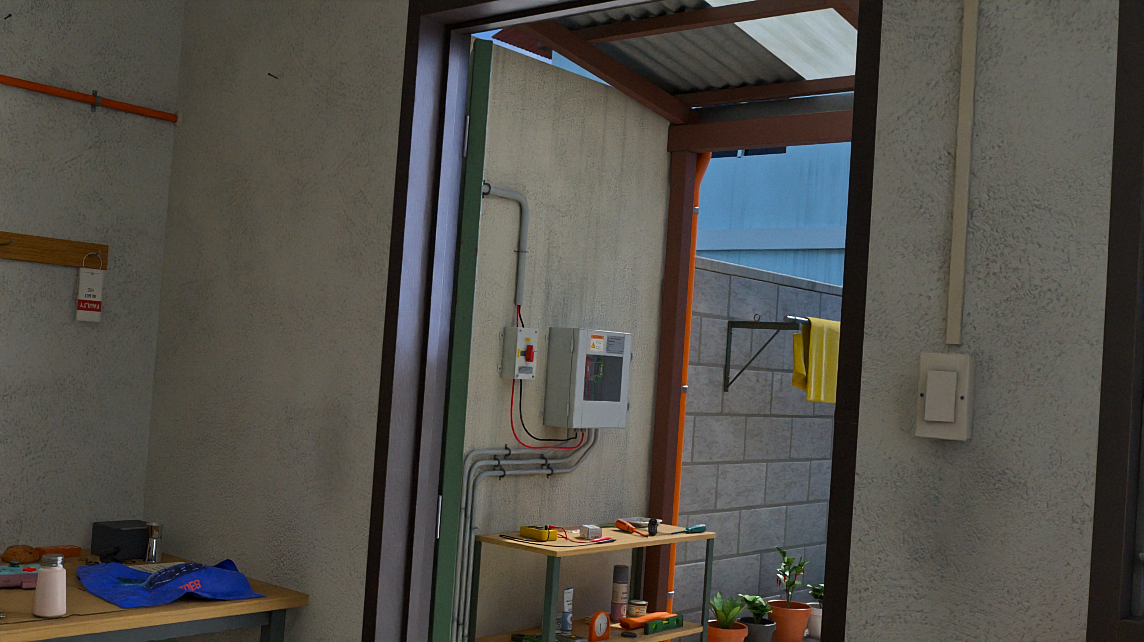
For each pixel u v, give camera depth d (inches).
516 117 156.54
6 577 90.61
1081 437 61.16
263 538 104.21
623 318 175.67
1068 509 61.31
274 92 107.79
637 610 173.67
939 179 67.07
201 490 110.72
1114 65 61.36
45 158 108.08
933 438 66.24
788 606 202.96
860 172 70.22
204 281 112.77
